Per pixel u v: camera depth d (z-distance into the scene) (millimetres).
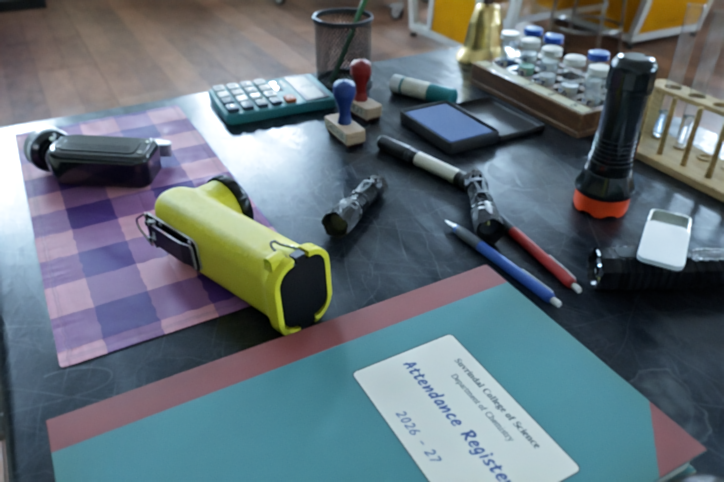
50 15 4267
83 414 377
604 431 368
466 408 382
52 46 3694
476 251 558
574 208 620
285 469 346
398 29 4006
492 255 539
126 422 372
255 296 462
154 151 650
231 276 475
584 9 3621
